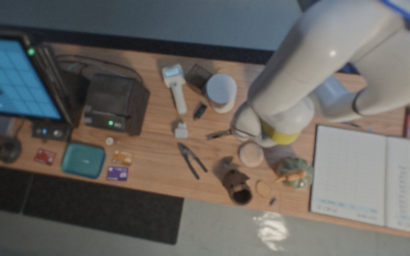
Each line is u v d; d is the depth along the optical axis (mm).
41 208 1599
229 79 584
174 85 687
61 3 2021
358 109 293
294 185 556
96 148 687
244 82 718
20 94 539
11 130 730
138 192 1573
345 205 601
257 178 647
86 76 766
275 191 635
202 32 1843
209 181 655
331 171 624
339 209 600
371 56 217
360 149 632
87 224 1550
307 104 286
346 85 690
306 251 1421
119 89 584
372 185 608
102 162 687
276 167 650
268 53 1753
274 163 653
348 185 612
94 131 718
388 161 622
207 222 1504
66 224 1570
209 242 1475
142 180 670
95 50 787
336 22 174
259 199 633
